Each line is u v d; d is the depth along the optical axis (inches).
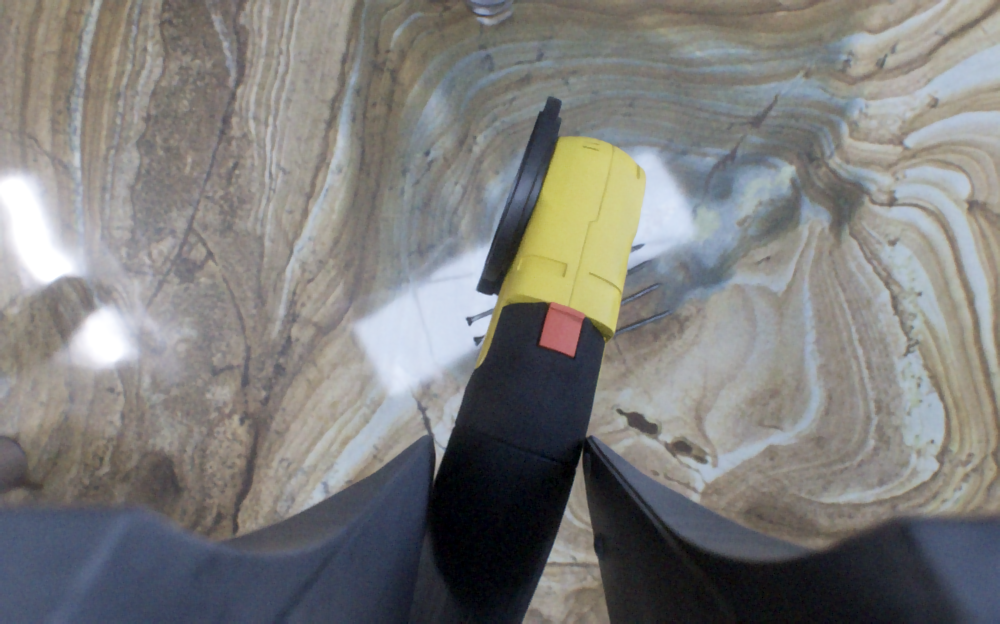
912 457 10.64
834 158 10.01
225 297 11.73
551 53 10.28
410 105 10.71
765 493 11.07
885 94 9.76
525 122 10.52
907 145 9.85
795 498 11.01
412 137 10.79
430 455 5.49
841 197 10.09
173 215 11.58
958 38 9.51
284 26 10.75
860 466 10.78
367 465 11.94
